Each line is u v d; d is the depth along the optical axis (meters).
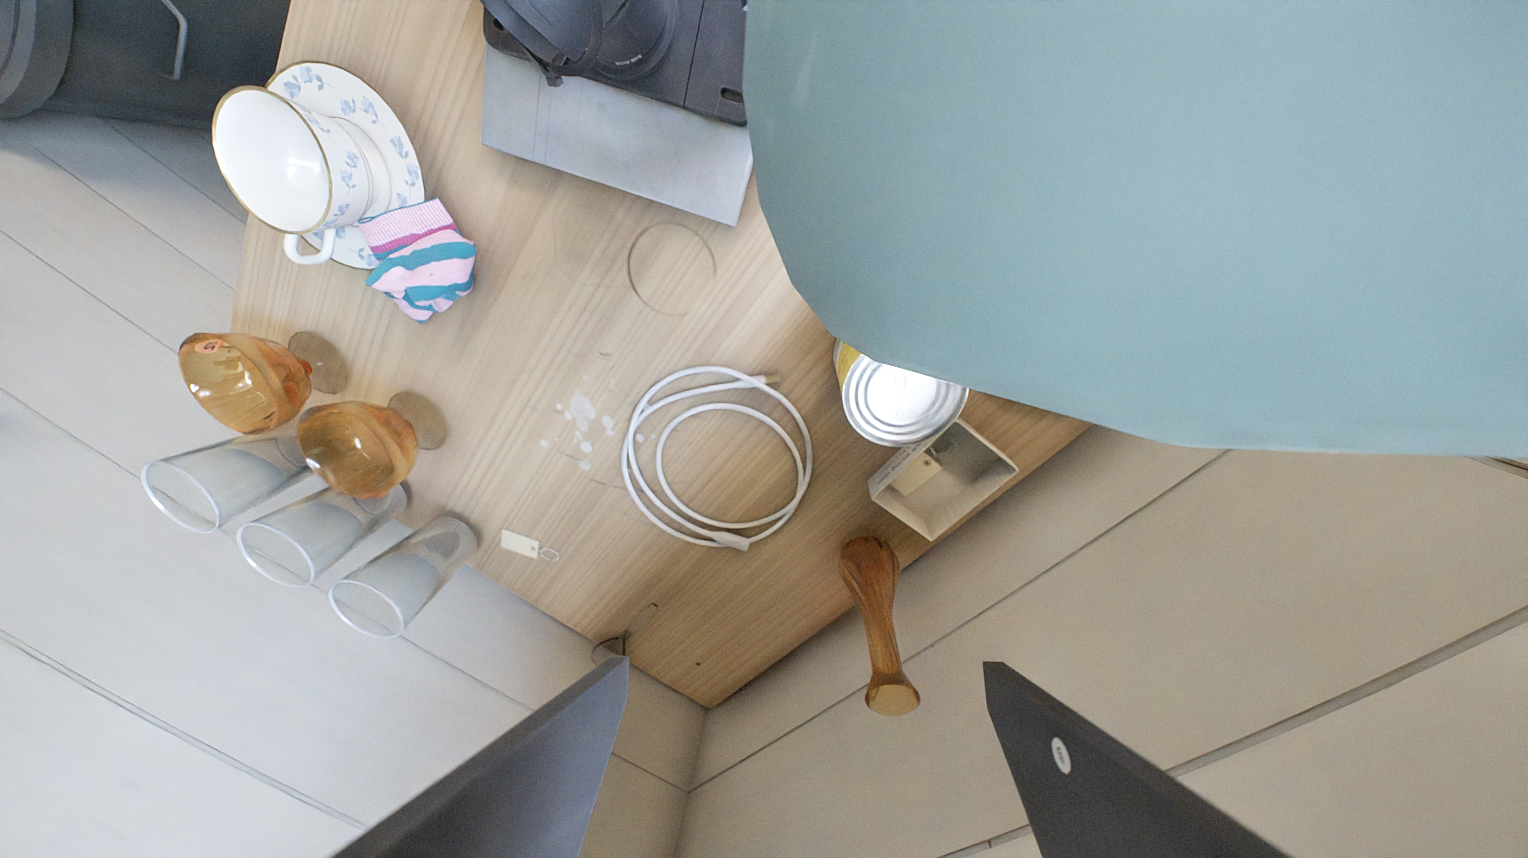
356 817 0.340
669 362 0.370
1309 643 0.188
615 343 0.369
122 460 0.399
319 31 0.293
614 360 0.375
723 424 0.389
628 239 0.332
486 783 0.053
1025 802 0.076
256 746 0.332
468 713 0.441
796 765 0.405
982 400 0.355
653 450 0.409
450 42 0.289
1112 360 0.052
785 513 0.422
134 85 0.553
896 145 0.056
